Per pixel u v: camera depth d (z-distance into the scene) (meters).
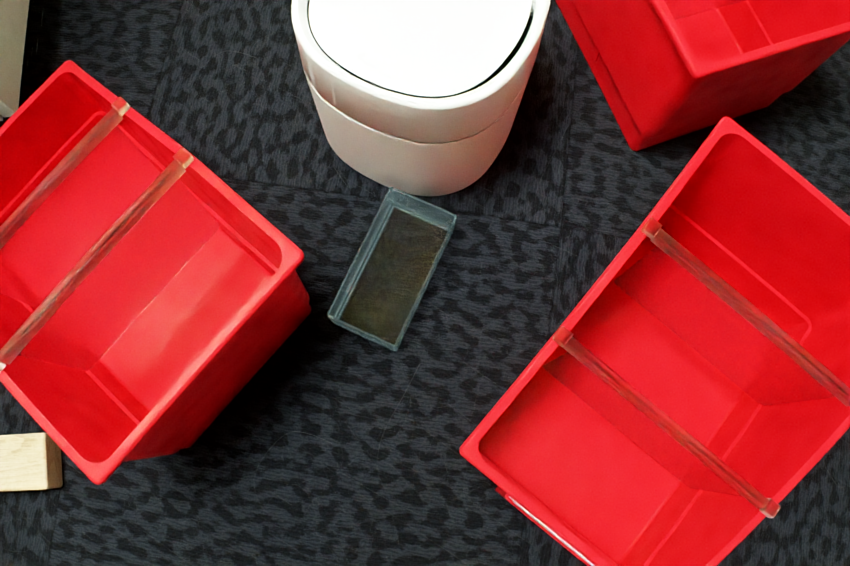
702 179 0.649
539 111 0.806
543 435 0.724
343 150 0.746
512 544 0.703
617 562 0.695
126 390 0.724
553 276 0.764
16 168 0.693
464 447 0.585
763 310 0.746
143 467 0.716
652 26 0.622
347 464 0.720
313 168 0.788
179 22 0.829
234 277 0.757
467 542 0.704
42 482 0.672
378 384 0.738
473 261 0.767
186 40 0.824
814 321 0.690
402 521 0.708
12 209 0.723
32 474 0.674
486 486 0.716
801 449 0.546
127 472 0.714
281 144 0.794
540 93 0.811
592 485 0.714
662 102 0.666
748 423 0.674
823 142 0.804
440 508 0.711
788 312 0.711
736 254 0.707
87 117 0.735
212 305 0.751
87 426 0.561
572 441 0.723
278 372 0.739
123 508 0.706
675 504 0.684
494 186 0.785
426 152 0.652
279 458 0.720
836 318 0.651
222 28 0.827
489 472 0.581
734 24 0.817
